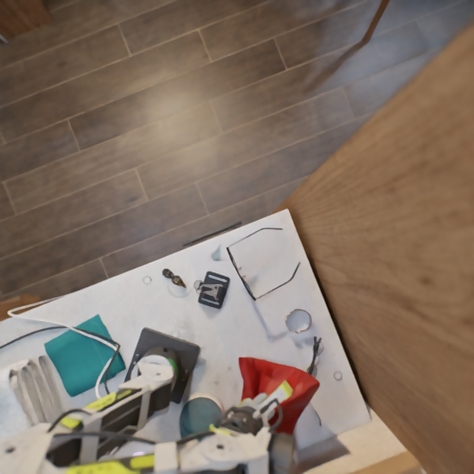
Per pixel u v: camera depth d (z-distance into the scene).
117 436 0.372
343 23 1.621
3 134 1.620
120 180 1.620
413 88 0.232
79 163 1.620
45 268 1.619
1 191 1.620
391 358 0.494
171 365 0.637
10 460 0.331
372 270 0.434
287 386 0.538
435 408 0.407
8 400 0.602
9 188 1.620
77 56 1.621
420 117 0.236
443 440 0.421
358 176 0.368
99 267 1.619
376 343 0.537
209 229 1.620
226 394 0.719
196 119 1.620
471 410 0.324
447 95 0.205
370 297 0.481
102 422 0.433
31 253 1.619
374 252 0.405
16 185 1.620
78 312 0.719
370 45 1.620
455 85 0.197
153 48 1.621
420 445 0.518
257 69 1.620
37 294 1.619
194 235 1.619
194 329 0.719
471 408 0.323
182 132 1.620
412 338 0.394
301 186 0.612
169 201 1.620
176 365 0.664
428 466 0.520
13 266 1.619
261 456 0.380
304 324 0.716
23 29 1.599
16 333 0.719
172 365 0.641
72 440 0.396
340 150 0.388
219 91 1.620
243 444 0.399
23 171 1.620
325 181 0.477
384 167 0.308
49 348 0.707
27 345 0.719
